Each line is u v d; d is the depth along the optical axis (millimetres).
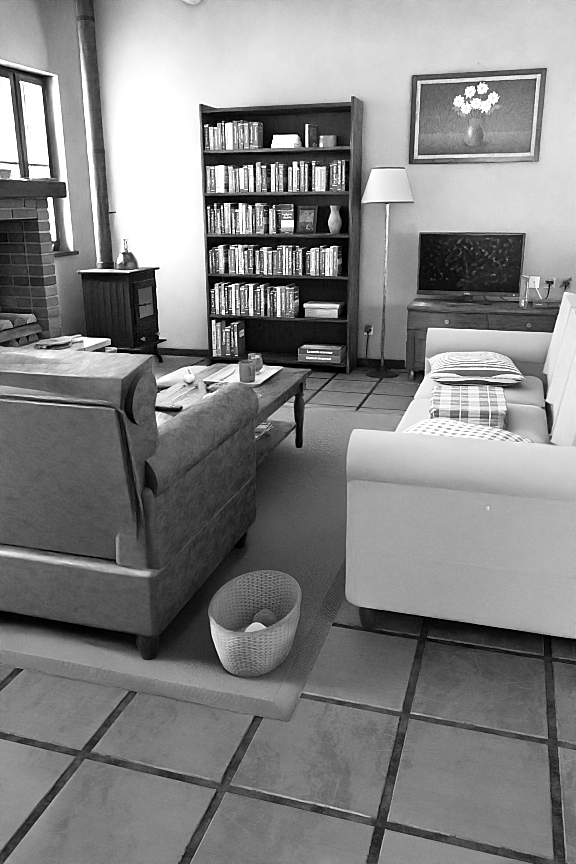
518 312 4972
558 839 1512
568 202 5098
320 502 3199
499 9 4885
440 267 5236
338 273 5450
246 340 6074
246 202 5739
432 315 5168
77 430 1874
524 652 2138
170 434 2091
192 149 5765
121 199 6060
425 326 5204
